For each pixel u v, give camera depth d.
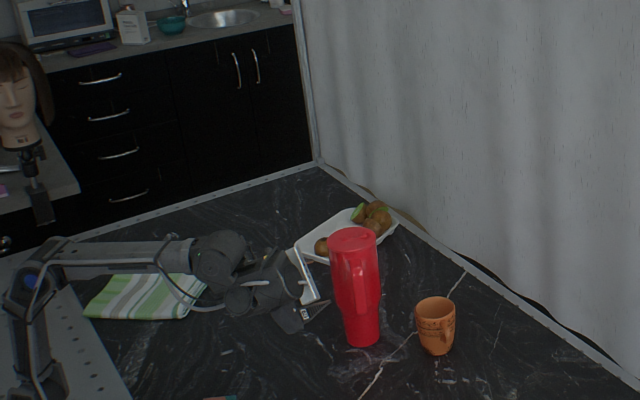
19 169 2.481
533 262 1.779
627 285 1.521
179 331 1.765
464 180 1.909
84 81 3.554
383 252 2.026
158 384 1.610
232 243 1.239
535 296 1.811
